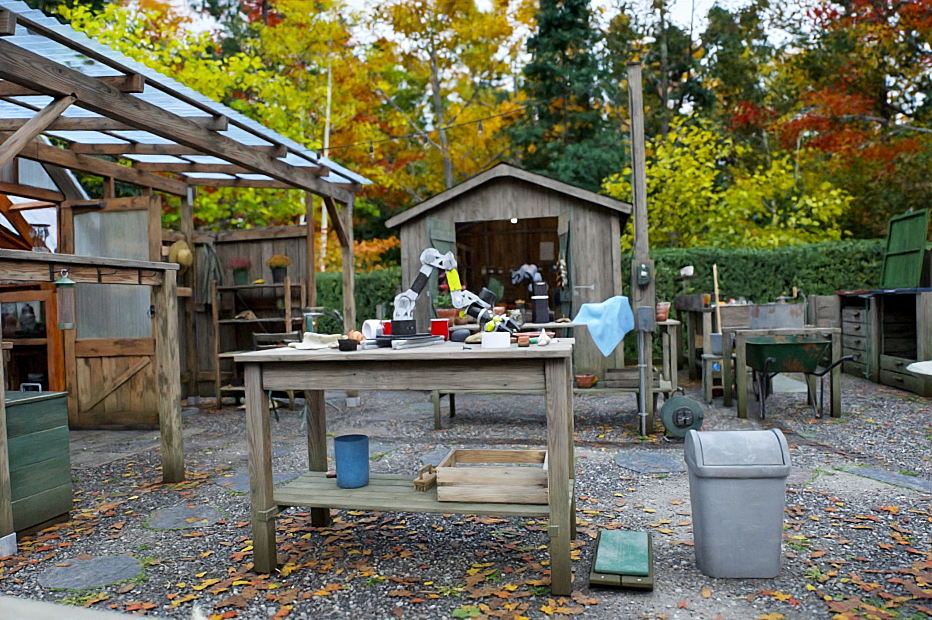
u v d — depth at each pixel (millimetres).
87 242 5003
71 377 5000
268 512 2182
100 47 2744
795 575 2009
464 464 3645
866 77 23976
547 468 2102
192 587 2085
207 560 2320
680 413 3983
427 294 7101
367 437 2458
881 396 5338
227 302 6309
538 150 19263
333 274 10110
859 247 8307
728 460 2009
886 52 24001
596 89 16958
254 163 4292
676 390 4131
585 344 6729
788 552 2189
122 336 4998
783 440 2012
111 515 2861
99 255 5000
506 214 6895
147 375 4990
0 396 2349
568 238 6198
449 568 2199
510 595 1971
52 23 2458
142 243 4984
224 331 6365
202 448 4257
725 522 2005
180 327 6282
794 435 4049
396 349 2151
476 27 20837
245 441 4485
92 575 2161
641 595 1934
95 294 5004
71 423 5004
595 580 1962
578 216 6725
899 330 6120
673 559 2192
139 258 4986
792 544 2255
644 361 4265
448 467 2161
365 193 31982
